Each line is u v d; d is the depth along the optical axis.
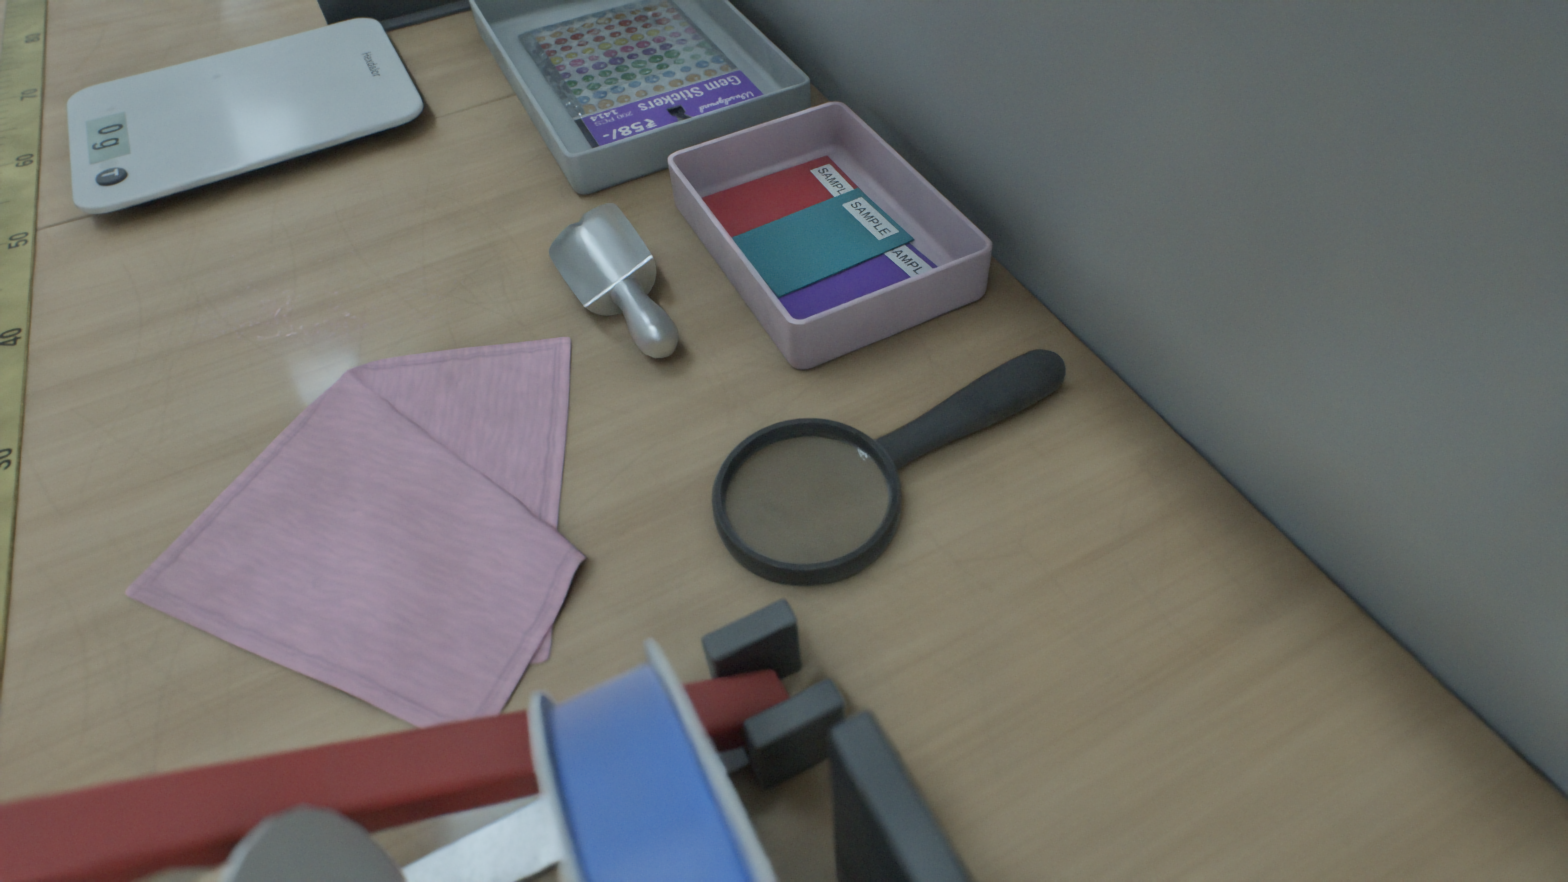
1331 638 0.359
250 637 0.381
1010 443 0.430
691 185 0.517
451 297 0.518
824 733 0.318
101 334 0.511
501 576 0.391
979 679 0.355
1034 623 0.369
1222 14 0.325
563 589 0.382
